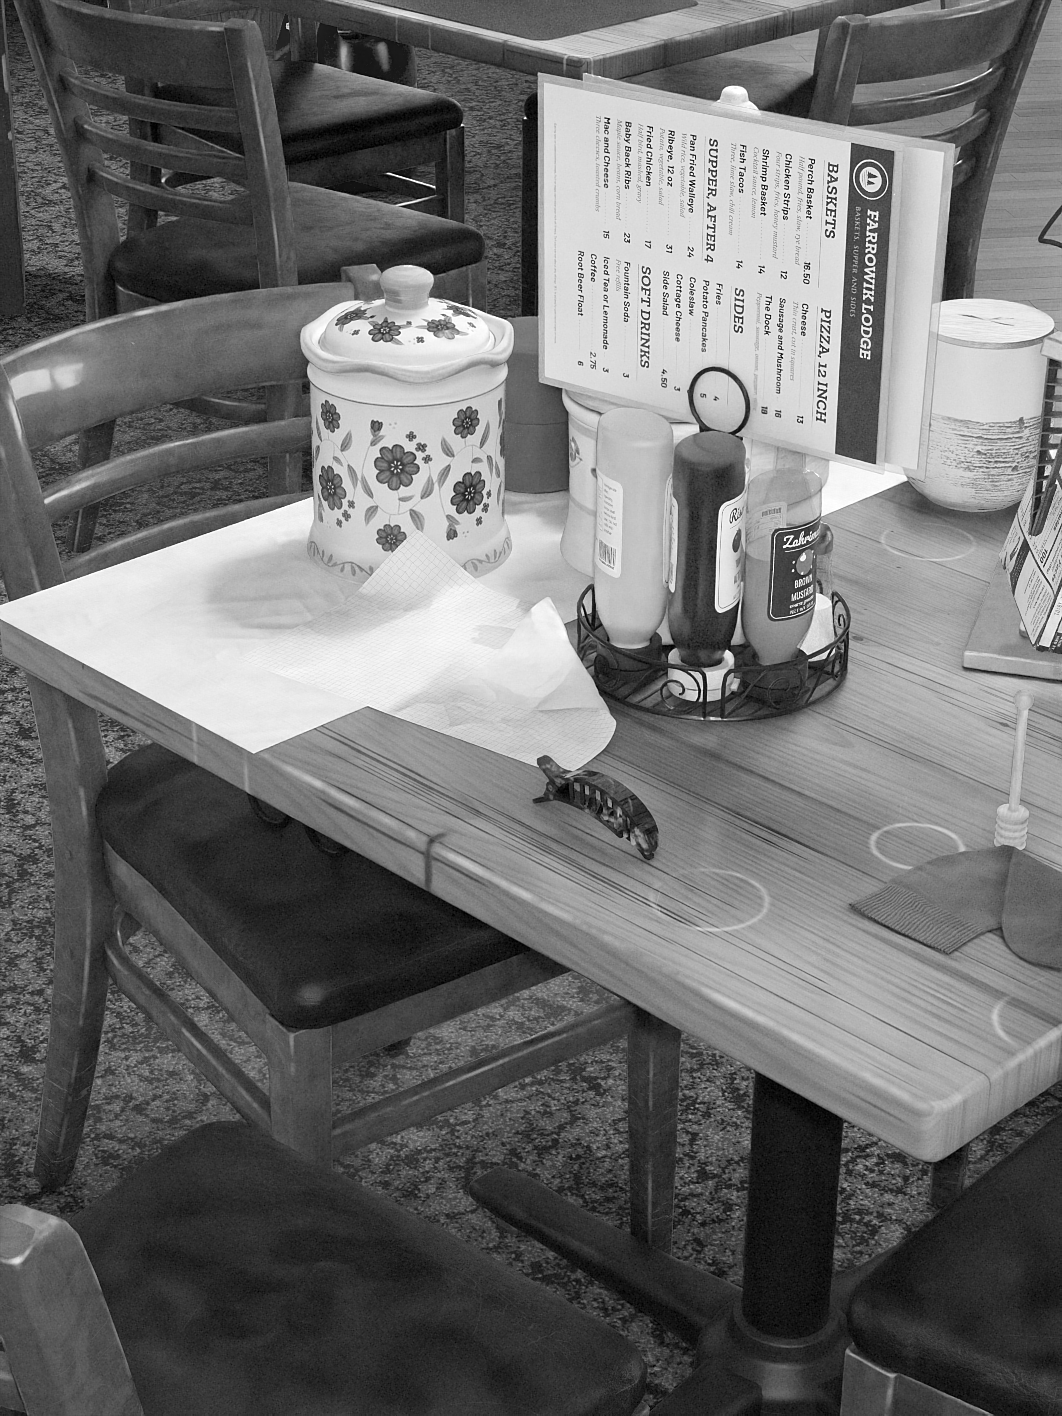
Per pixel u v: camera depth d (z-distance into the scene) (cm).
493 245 538.6
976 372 217.8
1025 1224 185.1
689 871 172.2
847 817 178.6
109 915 248.3
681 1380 241.3
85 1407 131.0
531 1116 276.7
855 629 204.4
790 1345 231.9
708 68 473.9
